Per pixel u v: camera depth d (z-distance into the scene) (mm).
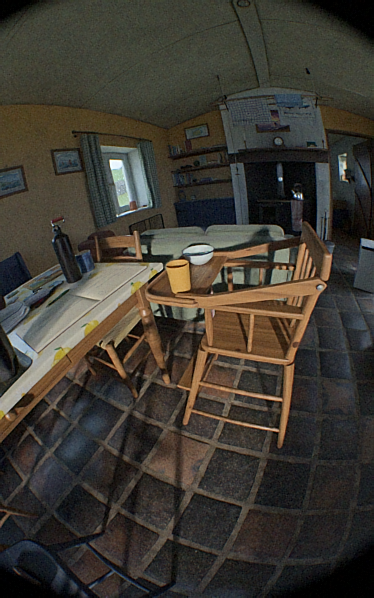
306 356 1089
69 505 495
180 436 842
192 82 1463
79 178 1689
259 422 817
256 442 728
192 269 733
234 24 463
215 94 1832
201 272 697
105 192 1912
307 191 2507
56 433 880
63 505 488
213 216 3236
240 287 1103
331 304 1453
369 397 667
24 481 559
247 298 459
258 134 2082
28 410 399
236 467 643
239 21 415
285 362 518
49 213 1488
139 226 2672
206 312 571
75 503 511
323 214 2253
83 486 605
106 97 1384
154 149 2711
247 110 1453
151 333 927
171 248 1187
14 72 455
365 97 764
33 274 1442
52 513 432
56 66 632
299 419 757
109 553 290
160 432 877
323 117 1668
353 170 2599
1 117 770
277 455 637
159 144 2807
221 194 3248
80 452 781
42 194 1381
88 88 1108
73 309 578
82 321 527
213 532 383
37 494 510
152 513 495
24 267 1276
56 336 475
